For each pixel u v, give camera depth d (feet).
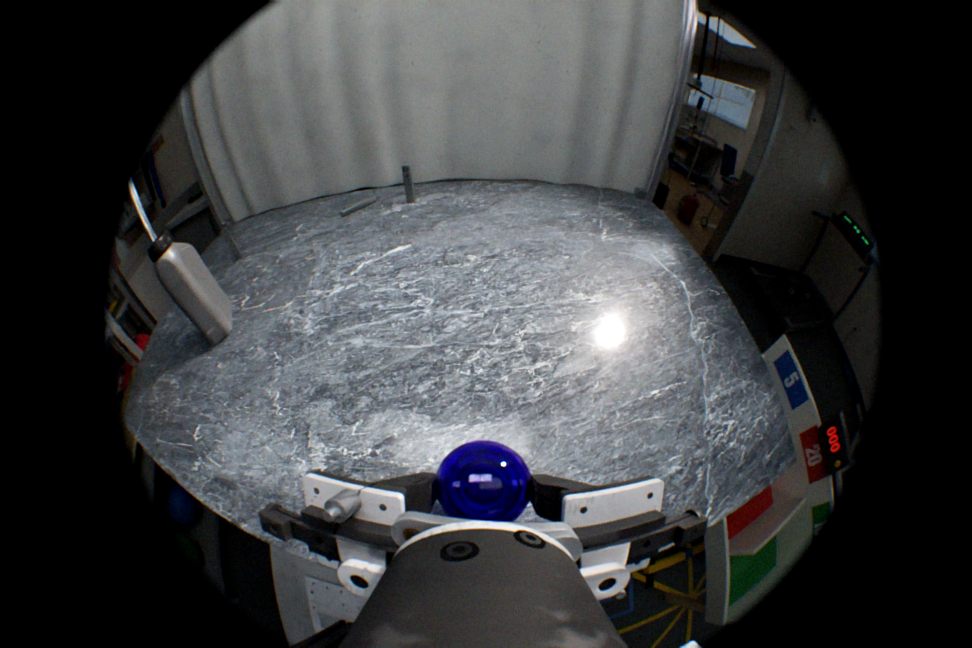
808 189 3.235
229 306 1.126
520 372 1.021
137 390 0.593
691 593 1.423
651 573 1.784
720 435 0.809
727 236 5.181
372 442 0.816
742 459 0.716
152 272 1.663
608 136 1.812
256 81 0.920
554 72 1.402
